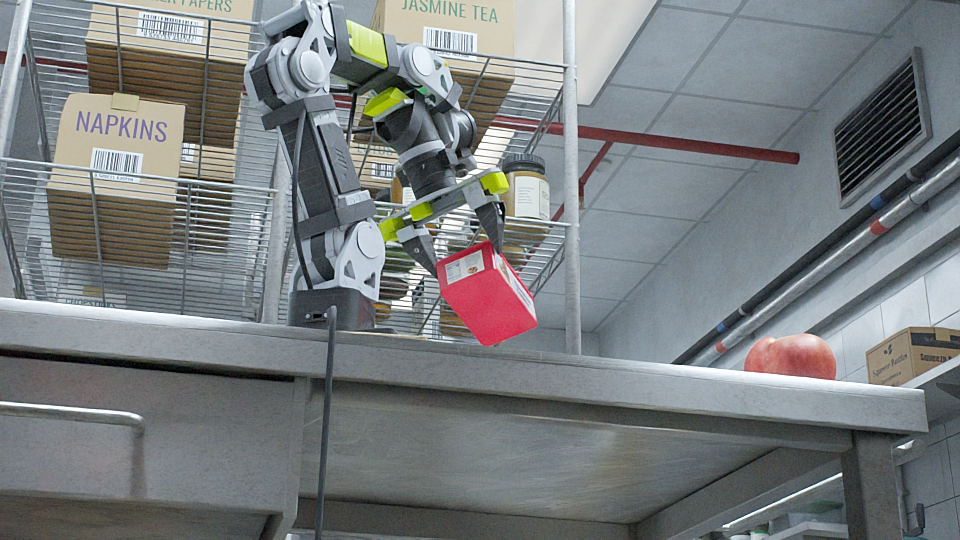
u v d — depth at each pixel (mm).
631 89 5415
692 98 5464
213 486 1136
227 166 2752
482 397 1232
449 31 2394
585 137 5515
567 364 1226
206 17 2218
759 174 6052
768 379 1260
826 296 5269
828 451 1347
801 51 5098
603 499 1754
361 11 4957
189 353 1162
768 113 5557
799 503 1638
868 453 1276
